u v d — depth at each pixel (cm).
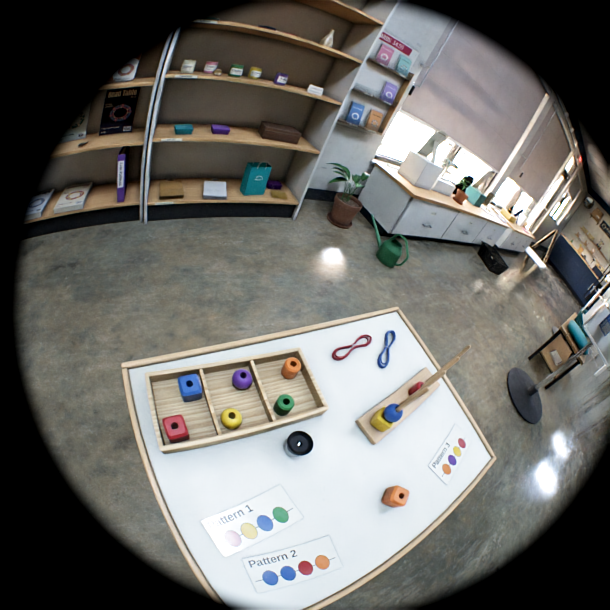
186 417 39.5
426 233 231.8
